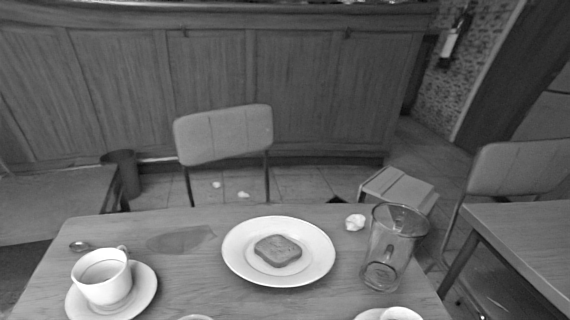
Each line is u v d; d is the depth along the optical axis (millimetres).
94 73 1786
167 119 2068
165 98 1950
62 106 1895
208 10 1608
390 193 1451
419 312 447
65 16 1585
